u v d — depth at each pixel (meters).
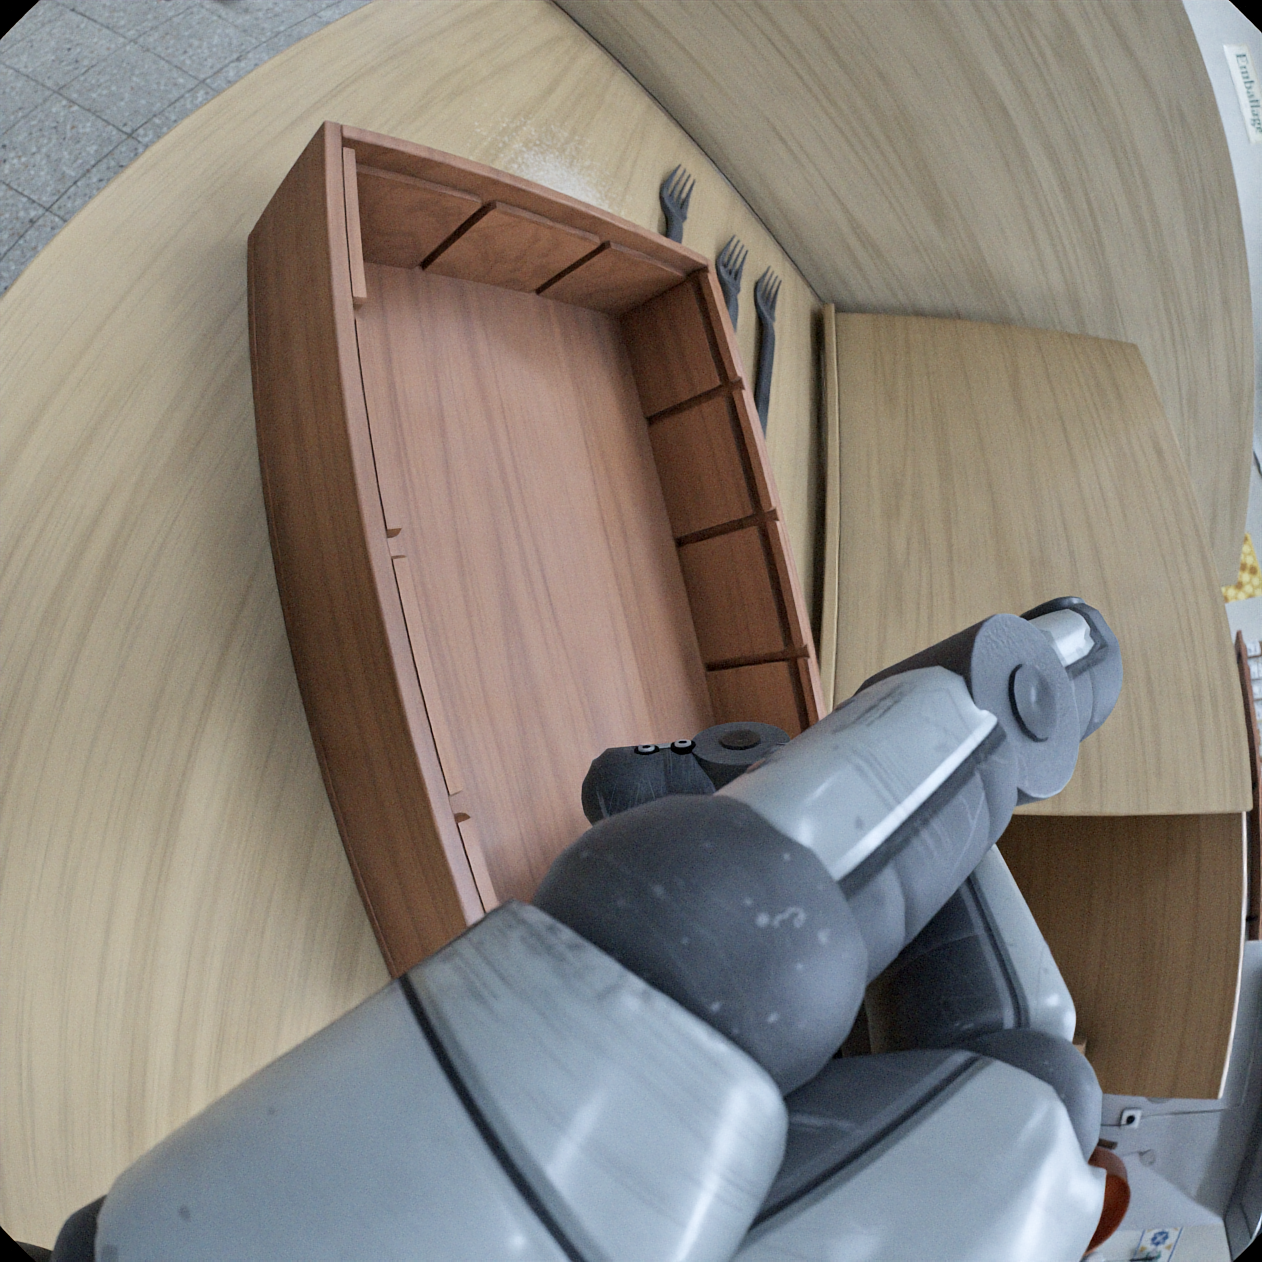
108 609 0.139
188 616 0.157
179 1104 0.120
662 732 0.293
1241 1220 0.743
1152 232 0.388
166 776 0.145
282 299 0.156
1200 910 0.323
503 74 0.287
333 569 0.151
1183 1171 1.192
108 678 0.136
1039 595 0.403
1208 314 0.433
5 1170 0.067
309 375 0.148
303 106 0.190
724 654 0.314
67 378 0.129
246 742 0.165
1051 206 0.413
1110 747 0.348
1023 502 0.435
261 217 0.165
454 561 0.223
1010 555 0.420
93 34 0.583
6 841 0.105
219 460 0.168
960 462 0.462
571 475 0.274
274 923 0.160
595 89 0.356
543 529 0.257
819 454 0.499
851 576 0.442
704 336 0.289
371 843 0.166
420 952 0.163
